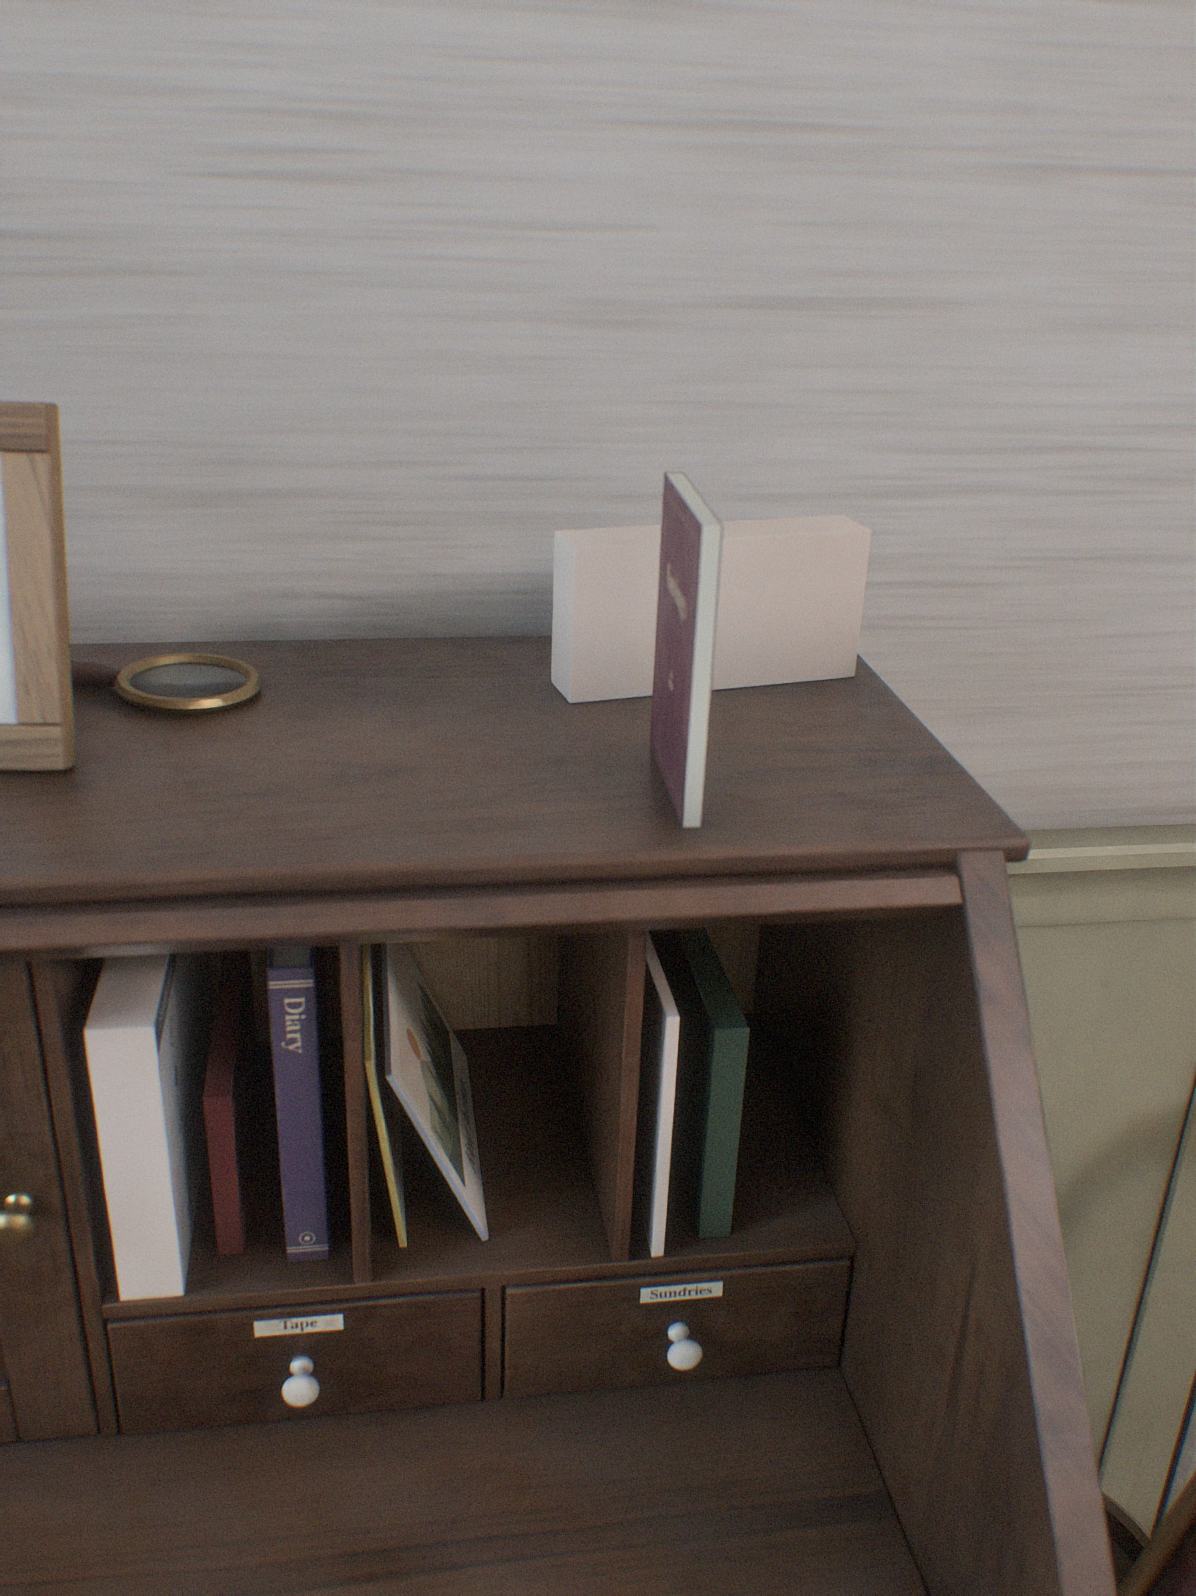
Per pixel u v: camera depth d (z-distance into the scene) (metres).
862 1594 0.632
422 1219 0.719
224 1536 0.647
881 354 0.785
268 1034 0.850
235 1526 0.652
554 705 0.691
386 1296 0.685
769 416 0.790
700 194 0.737
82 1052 0.639
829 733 0.671
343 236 0.720
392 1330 0.690
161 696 0.663
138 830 0.559
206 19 0.673
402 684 0.709
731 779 0.621
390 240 0.724
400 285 0.734
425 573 0.798
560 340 0.757
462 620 0.812
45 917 0.522
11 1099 0.608
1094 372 0.807
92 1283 0.654
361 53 0.688
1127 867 0.913
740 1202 0.738
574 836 0.567
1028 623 0.865
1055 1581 0.512
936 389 0.797
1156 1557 0.961
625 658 0.693
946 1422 0.607
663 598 0.609
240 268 0.719
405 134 0.705
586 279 0.746
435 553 0.794
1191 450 0.835
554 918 0.547
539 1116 0.795
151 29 0.671
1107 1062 1.000
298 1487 0.672
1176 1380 1.138
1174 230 0.781
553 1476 0.682
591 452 0.783
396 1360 0.699
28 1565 0.632
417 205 0.719
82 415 0.737
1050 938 0.949
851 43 0.718
